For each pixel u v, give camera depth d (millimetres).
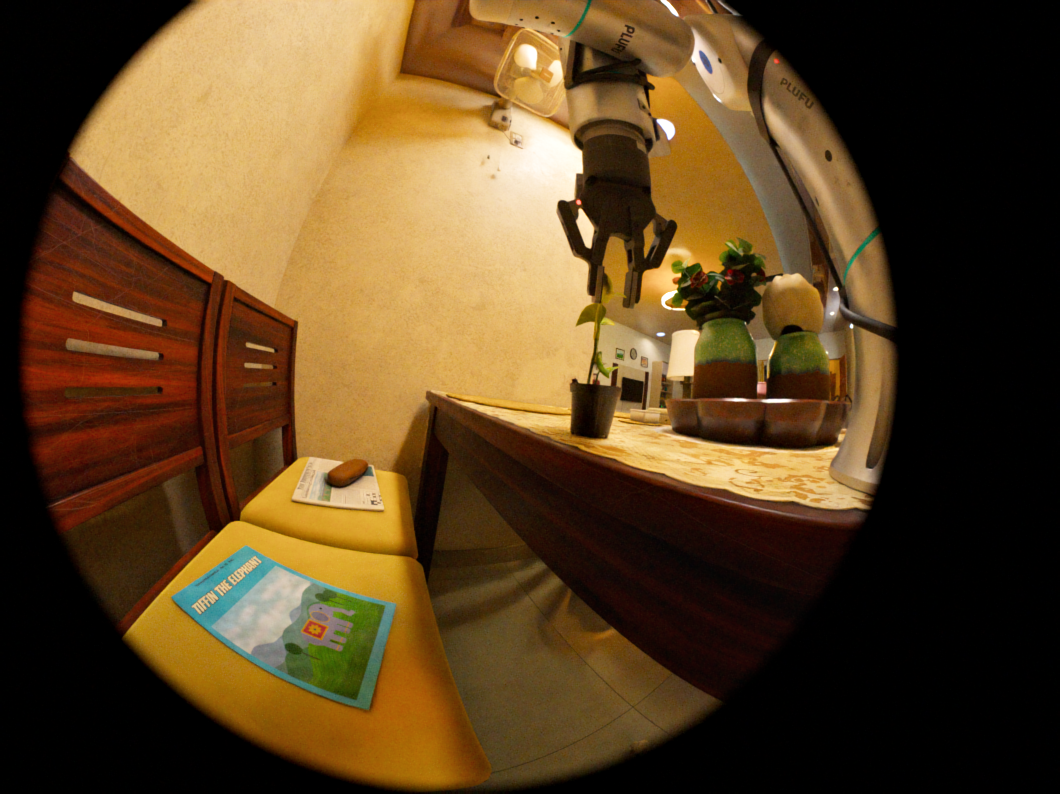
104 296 70
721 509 51
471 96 1076
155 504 183
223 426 326
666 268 2713
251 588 141
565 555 157
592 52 107
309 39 217
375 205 877
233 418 376
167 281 179
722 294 241
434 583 708
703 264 2245
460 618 531
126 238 85
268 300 701
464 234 965
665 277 2934
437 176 957
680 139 940
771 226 1030
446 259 936
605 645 329
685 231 1889
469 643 418
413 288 894
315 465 585
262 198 479
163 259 162
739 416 158
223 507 268
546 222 1087
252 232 496
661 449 166
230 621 77
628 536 112
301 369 768
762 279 181
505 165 1063
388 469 820
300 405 757
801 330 119
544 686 223
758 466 75
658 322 4677
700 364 265
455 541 855
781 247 1118
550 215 1100
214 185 281
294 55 228
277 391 602
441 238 938
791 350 128
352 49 407
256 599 129
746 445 146
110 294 79
